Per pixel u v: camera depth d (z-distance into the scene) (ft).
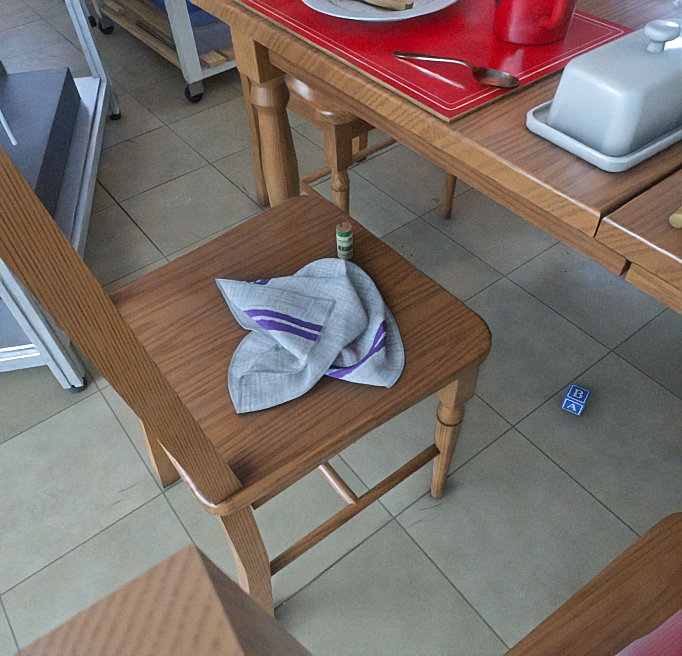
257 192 5.491
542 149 1.602
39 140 4.935
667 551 1.856
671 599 1.764
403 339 2.475
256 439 2.193
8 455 3.927
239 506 2.072
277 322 2.438
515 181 1.581
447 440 3.024
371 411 2.249
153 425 1.585
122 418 4.072
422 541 3.410
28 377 4.351
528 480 3.621
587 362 4.178
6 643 3.167
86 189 5.078
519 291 4.661
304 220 3.024
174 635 0.230
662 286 1.670
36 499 3.708
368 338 2.461
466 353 2.410
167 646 0.228
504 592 3.205
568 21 1.941
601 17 2.120
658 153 1.562
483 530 3.433
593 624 1.730
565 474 3.634
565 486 3.583
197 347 2.500
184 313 2.634
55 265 1.132
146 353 1.413
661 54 1.525
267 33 2.223
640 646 0.832
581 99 1.524
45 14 8.898
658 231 1.363
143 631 0.233
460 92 1.796
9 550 3.502
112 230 5.428
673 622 0.821
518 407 3.965
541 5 1.864
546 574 3.255
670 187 1.466
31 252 1.088
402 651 3.044
